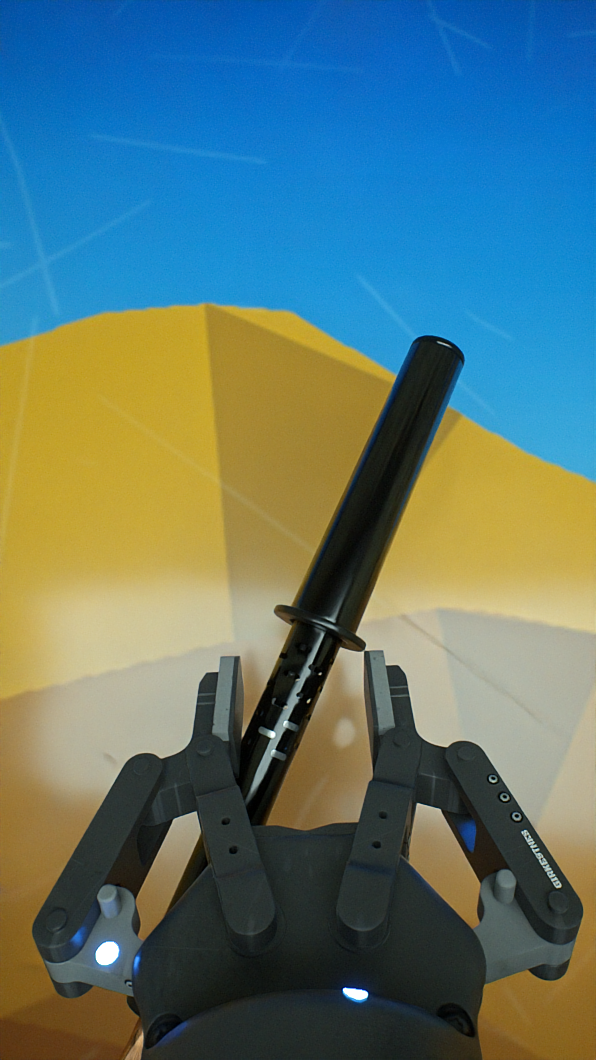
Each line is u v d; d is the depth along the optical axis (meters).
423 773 0.226
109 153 0.431
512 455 0.412
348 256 0.426
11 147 0.430
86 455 0.405
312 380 0.415
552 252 0.430
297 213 0.429
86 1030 0.363
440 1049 0.148
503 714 0.391
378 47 0.446
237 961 0.179
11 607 0.392
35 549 0.396
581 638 0.398
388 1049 0.142
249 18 0.446
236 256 0.424
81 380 0.411
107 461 0.405
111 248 0.423
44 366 0.411
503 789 0.215
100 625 0.392
